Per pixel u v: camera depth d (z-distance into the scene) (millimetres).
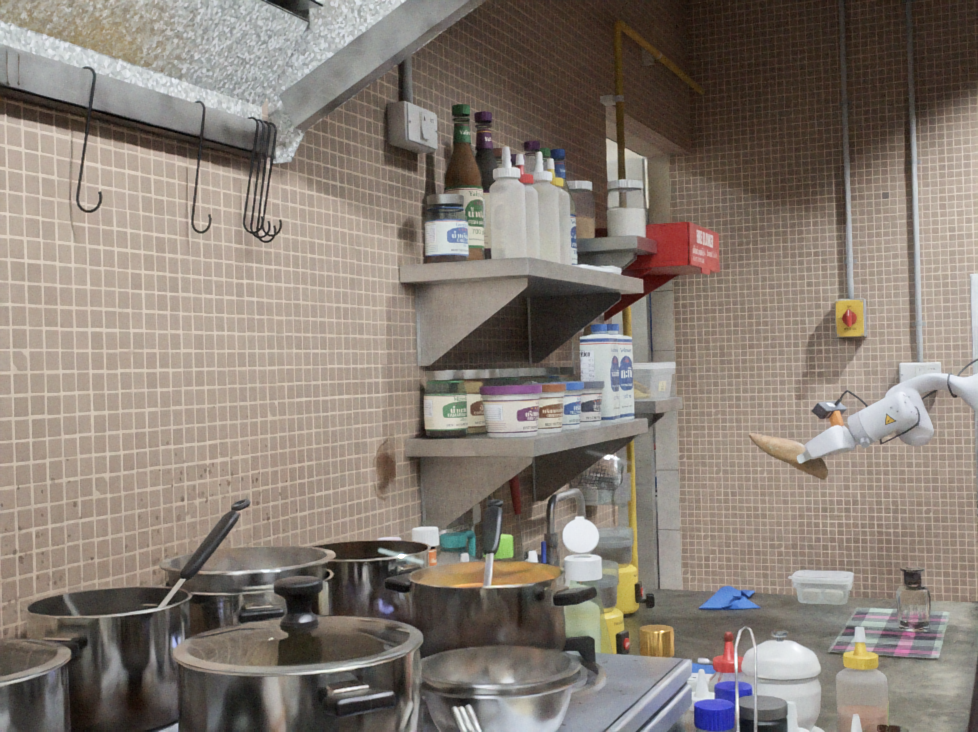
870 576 3871
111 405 1442
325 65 1695
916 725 1925
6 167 1302
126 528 1460
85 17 1378
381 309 2063
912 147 3793
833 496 3914
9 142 1307
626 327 3191
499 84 2570
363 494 1988
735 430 4034
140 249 1498
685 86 4049
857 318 3825
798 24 3945
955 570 3773
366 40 1670
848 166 3870
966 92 3750
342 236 1950
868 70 3862
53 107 1360
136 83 1488
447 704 1169
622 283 2514
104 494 1427
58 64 1336
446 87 2328
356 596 1590
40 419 1337
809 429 3941
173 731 1228
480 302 2139
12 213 1308
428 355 2179
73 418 1384
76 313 1393
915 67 3807
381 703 931
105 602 1339
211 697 968
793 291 3958
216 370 1633
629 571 2818
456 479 2160
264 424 1733
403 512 2114
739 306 4026
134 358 1482
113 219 1455
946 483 3781
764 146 3990
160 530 1517
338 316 1931
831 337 3912
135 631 1199
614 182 2782
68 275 1383
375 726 978
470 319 2147
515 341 2610
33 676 1012
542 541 2513
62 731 1053
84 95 1372
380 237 2067
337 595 1594
